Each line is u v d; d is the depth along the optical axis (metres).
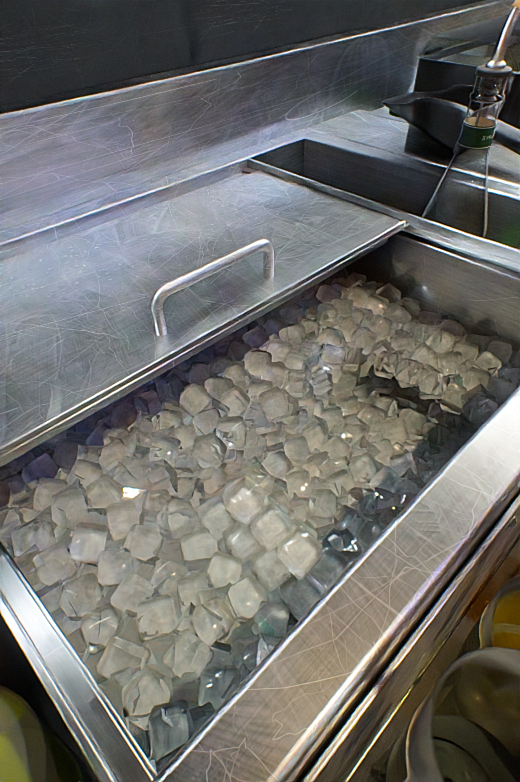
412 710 0.413
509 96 0.664
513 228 0.568
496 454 0.291
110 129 0.540
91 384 0.353
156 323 0.385
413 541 0.252
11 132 0.476
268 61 0.642
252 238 0.510
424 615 0.269
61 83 0.508
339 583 0.237
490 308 0.514
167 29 0.557
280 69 0.661
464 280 0.520
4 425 0.326
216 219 0.543
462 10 0.856
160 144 0.590
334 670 0.209
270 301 0.423
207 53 0.604
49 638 0.233
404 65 0.836
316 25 0.699
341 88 0.757
